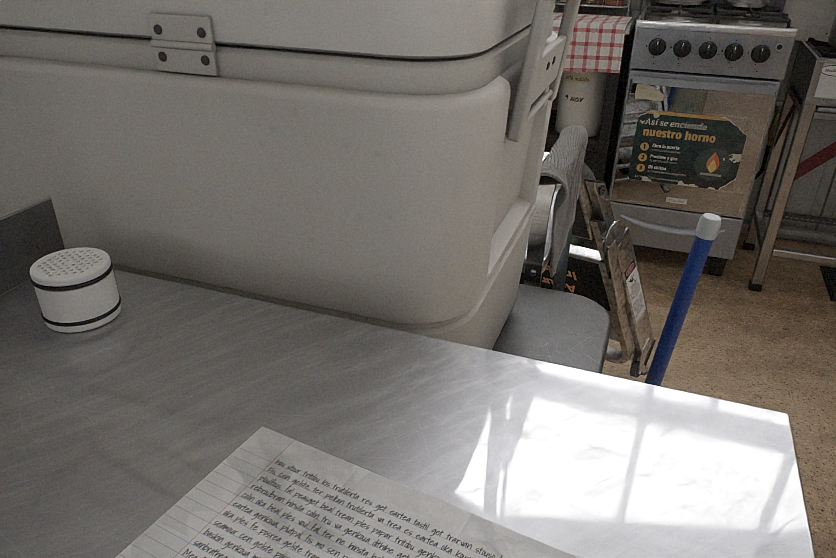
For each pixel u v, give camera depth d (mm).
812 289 2500
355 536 379
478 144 542
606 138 2471
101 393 490
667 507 402
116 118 611
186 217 644
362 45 508
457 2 490
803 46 2340
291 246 616
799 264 2683
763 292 2474
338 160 550
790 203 2868
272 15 522
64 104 625
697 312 2340
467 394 495
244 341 553
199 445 443
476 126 530
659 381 963
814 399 1919
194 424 462
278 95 540
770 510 401
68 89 614
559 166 1073
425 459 435
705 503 405
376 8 491
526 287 1042
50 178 683
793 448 449
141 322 576
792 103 2493
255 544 374
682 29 2202
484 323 732
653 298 2423
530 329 935
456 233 575
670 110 2480
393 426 463
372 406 481
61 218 708
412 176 536
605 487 415
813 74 2100
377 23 496
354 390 497
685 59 2246
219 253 653
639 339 1756
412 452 440
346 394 493
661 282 2532
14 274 623
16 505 396
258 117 556
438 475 422
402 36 495
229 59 554
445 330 631
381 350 544
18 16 610
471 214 575
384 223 566
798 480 423
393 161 533
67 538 376
